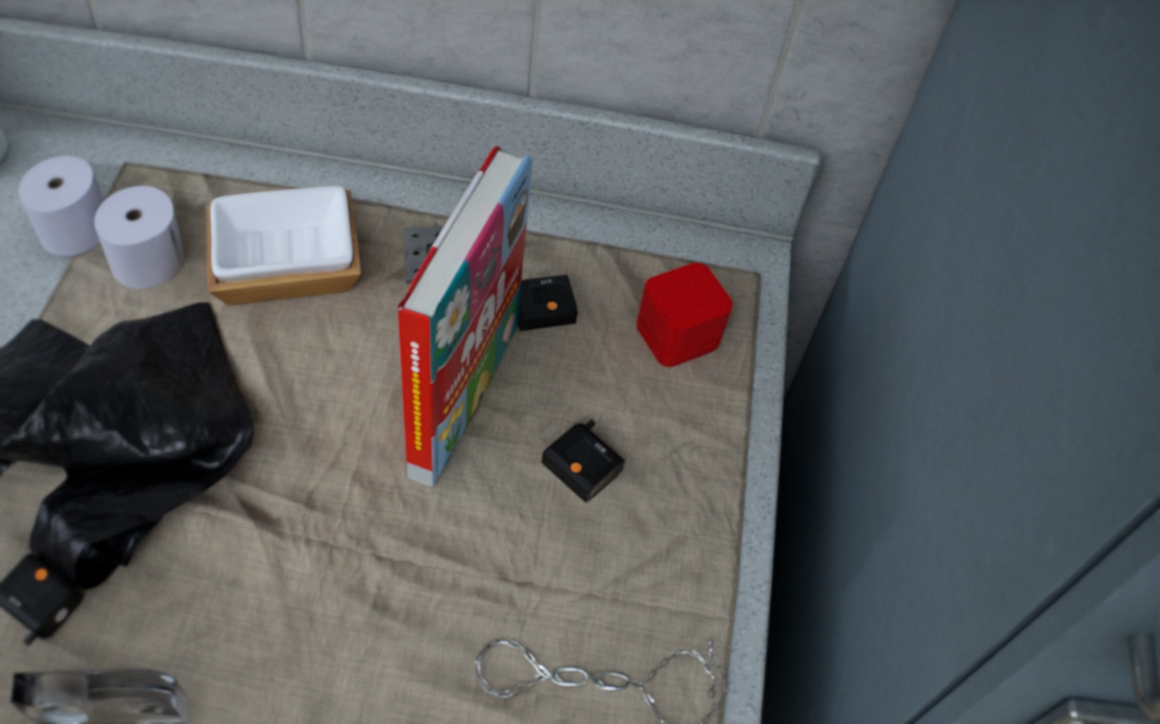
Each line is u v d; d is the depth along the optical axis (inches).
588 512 32.59
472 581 30.98
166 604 29.66
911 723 24.84
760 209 38.79
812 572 37.18
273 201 36.12
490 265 29.20
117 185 38.28
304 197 36.31
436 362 27.98
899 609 26.93
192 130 39.93
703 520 32.79
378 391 34.34
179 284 36.00
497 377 35.04
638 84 36.32
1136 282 17.43
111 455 30.56
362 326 35.71
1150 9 18.27
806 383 44.54
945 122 30.58
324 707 28.49
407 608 30.33
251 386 33.97
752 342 36.80
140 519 29.53
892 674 26.41
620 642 30.34
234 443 31.97
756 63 34.83
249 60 36.93
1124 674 18.94
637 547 32.08
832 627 33.07
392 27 35.90
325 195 36.45
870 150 36.95
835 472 36.66
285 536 30.80
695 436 34.46
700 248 39.05
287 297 35.78
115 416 30.65
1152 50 18.01
